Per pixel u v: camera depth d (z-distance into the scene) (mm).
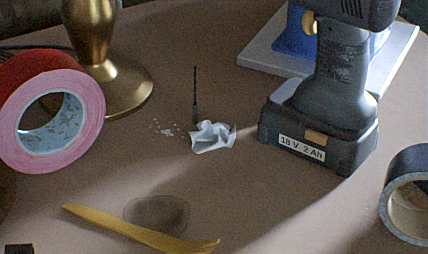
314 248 856
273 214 896
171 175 946
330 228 879
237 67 1123
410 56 1151
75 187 929
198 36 1186
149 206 905
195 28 1204
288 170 955
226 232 874
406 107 1054
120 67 1072
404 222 865
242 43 1172
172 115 1037
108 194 920
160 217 892
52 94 1042
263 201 913
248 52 1127
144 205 906
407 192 925
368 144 950
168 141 995
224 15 1234
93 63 1037
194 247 839
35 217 889
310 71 1092
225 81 1097
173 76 1105
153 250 853
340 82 903
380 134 1009
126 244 859
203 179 941
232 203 910
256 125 1022
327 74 908
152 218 890
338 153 931
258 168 957
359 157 940
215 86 1087
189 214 896
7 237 864
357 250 853
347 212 899
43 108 1045
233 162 965
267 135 981
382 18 831
